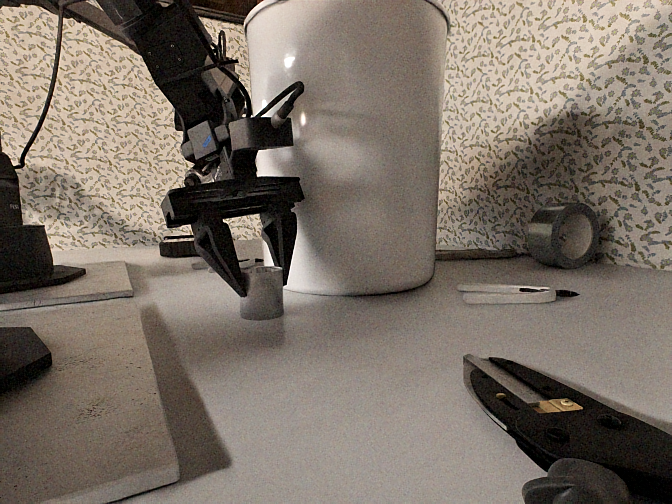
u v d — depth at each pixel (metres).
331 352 0.320
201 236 0.406
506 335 0.353
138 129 1.166
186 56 0.394
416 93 0.484
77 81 1.086
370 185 0.477
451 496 0.161
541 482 0.144
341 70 0.457
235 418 0.223
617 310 0.426
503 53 0.893
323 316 0.422
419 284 0.536
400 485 0.168
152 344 0.345
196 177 0.761
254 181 0.424
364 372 0.281
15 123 1.031
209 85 0.426
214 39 1.243
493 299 0.458
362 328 0.379
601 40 0.716
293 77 0.473
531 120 0.845
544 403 0.218
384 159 0.477
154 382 0.249
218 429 0.212
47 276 0.585
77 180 1.106
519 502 0.157
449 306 0.454
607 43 0.708
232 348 0.332
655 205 0.662
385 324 0.391
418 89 0.485
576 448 0.168
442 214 1.092
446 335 0.356
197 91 0.419
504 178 0.913
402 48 0.466
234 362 0.303
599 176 0.735
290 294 0.527
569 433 0.180
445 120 1.059
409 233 0.507
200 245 0.420
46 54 1.048
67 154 1.090
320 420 0.220
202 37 0.357
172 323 0.405
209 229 0.385
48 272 0.613
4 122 1.020
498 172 0.926
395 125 0.475
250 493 0.165
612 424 0.185
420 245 0.523
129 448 0.181
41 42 1.041
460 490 0.165
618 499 0.130
